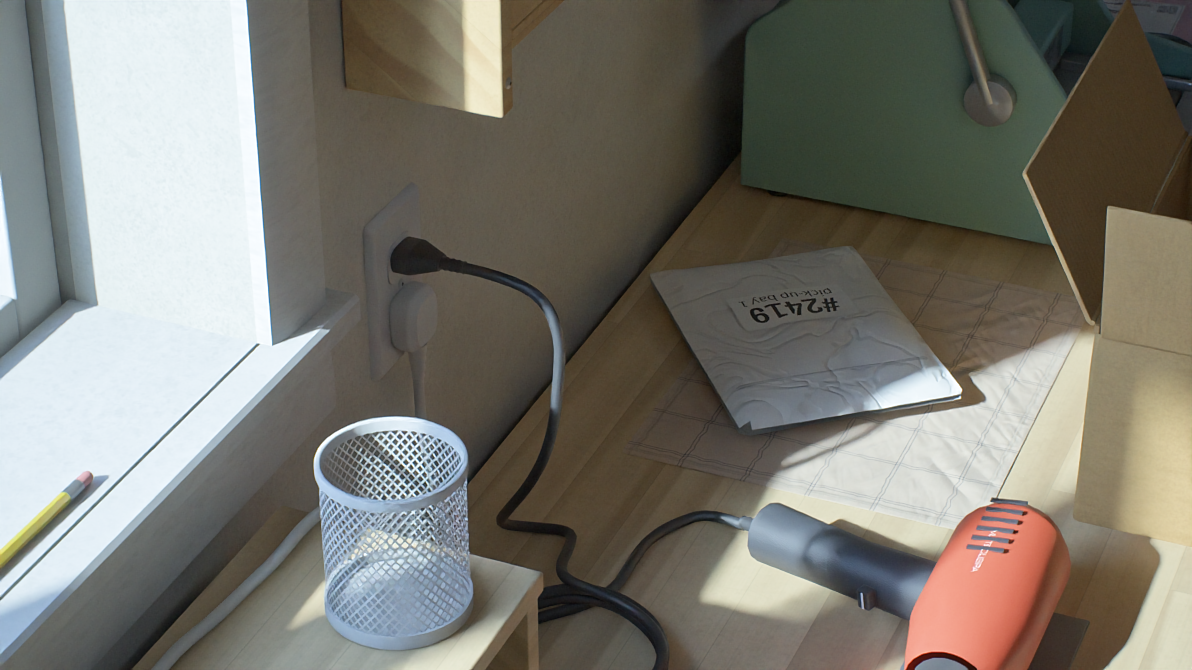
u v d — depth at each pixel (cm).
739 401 186.2
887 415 188.3
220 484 147.3
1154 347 167.4
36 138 149.8
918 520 177.1
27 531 134.1
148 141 147.4
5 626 128.3
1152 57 190.5
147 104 146.1
